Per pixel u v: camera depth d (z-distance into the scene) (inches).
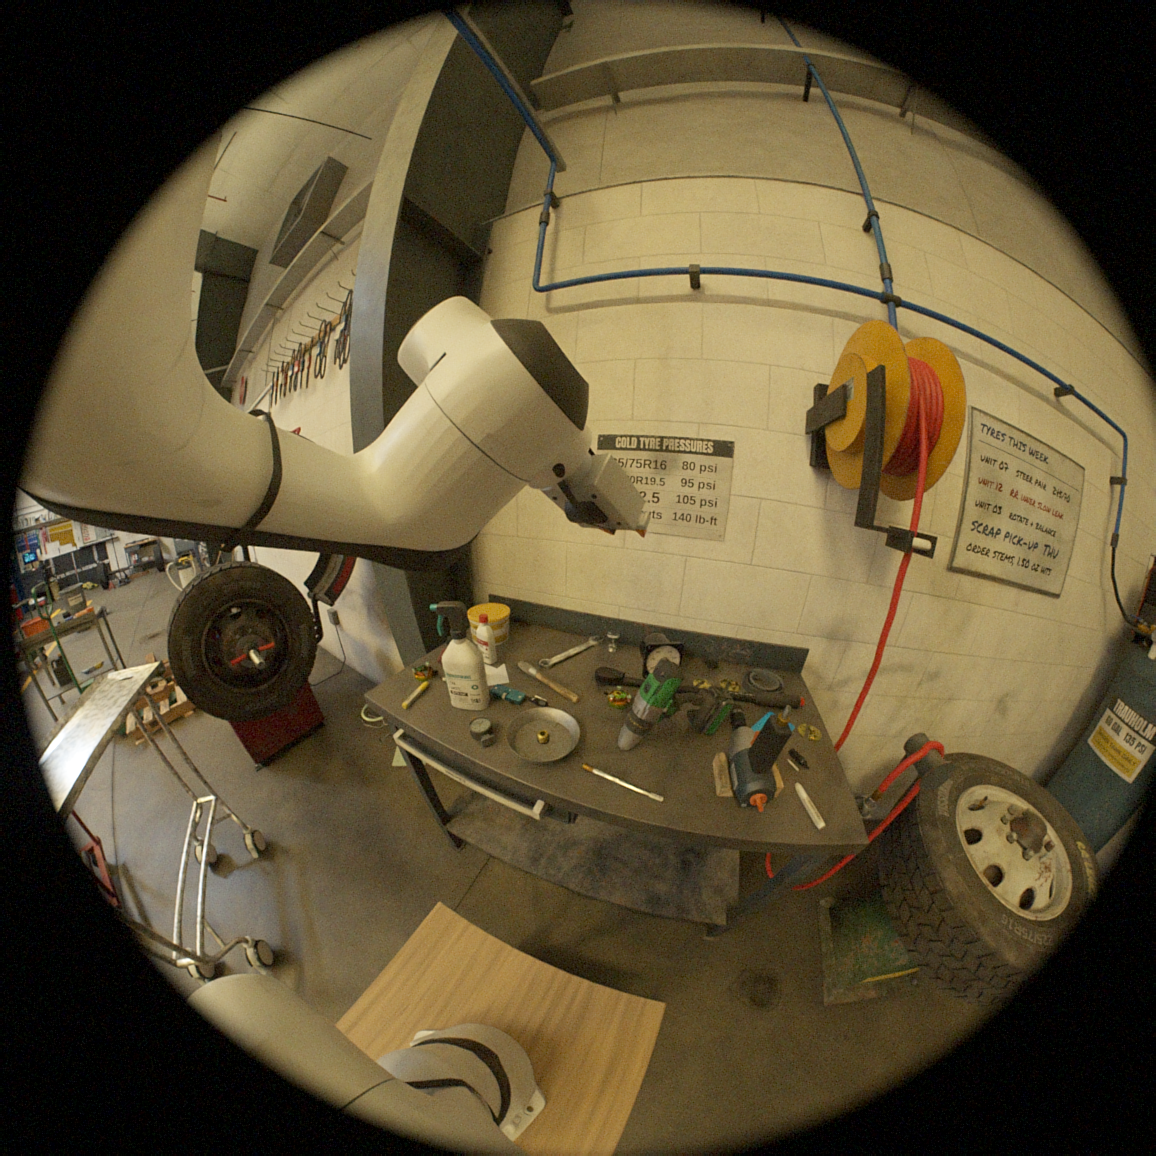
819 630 31.99
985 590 21.63
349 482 4.67
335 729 52.23
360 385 24.54
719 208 19.79
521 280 30.39
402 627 37.03
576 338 31.32
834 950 15.90
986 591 21.57
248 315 73.54
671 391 30.22
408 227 18.86
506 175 25.88
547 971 8.34
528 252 28.60
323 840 27.86
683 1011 13.58
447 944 8.76
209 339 64.66
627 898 25.41
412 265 22.54
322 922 15.73
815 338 22.83
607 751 21.78
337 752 46.46
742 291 23.64
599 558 38.82
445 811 32.84
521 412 5.12
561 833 34.44
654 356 29.47
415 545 6.21
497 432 5.22
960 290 11.77
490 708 25.45
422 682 27.52
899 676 29.14
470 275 30.43
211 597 23.76
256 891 13.77
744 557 32.98
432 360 5.13
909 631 27.48
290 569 79.11
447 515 6.08
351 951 14.01
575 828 35.43
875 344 13.11
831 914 21.17
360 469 5.14
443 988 6.13
